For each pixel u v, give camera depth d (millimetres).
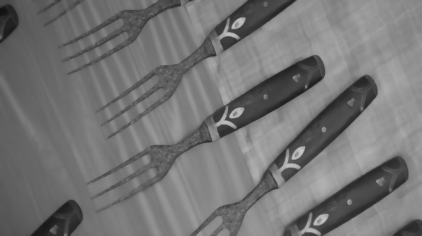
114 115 687
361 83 684
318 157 687
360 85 684
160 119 692
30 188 686
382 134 689
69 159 688
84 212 684
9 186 686
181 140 690
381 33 698
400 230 673
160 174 683
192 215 683
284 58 697
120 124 692
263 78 695
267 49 697
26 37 700
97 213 683
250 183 686
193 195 685
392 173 675
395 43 698
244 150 688
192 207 684
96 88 695
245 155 687
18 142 690
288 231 674
